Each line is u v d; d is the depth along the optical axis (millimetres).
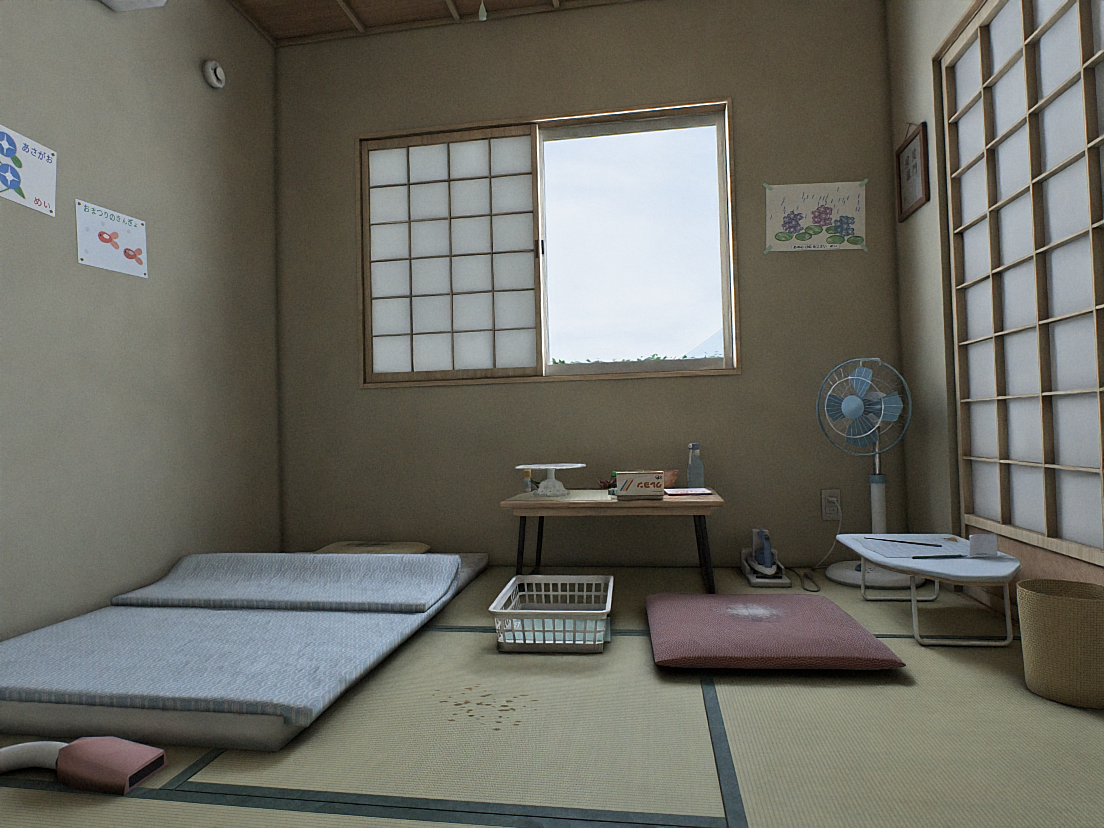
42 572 1895
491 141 3036
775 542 2780
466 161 3053
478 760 1206
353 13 2971
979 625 1907
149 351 2334
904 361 2674
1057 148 1720
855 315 2745
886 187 2734
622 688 1524
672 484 2664
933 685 1487
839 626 1723
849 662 1543
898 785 1082
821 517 2753
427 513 3023
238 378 2839
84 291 2067
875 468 2547
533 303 2992
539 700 1468
